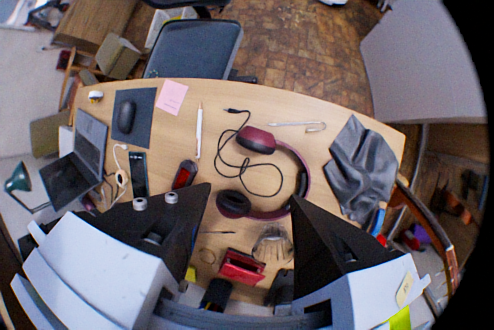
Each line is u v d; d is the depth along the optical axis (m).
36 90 0.786
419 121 0.357
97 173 0.495
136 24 1.235
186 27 0.551
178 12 0.967
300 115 0.270
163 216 0.054
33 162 0.788
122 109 0.368
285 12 0.780
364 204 0.225
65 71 1.003
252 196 0.324
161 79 0.359
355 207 0.228
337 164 0.253
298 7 0.732
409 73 0.268
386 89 0.502
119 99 0.419
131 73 1.315
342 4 0.536
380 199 0.211
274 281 0.327
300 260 0.054
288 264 0.315
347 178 0.237
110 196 0.509
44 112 0.978
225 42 0.515
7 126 0.520
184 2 0.447
